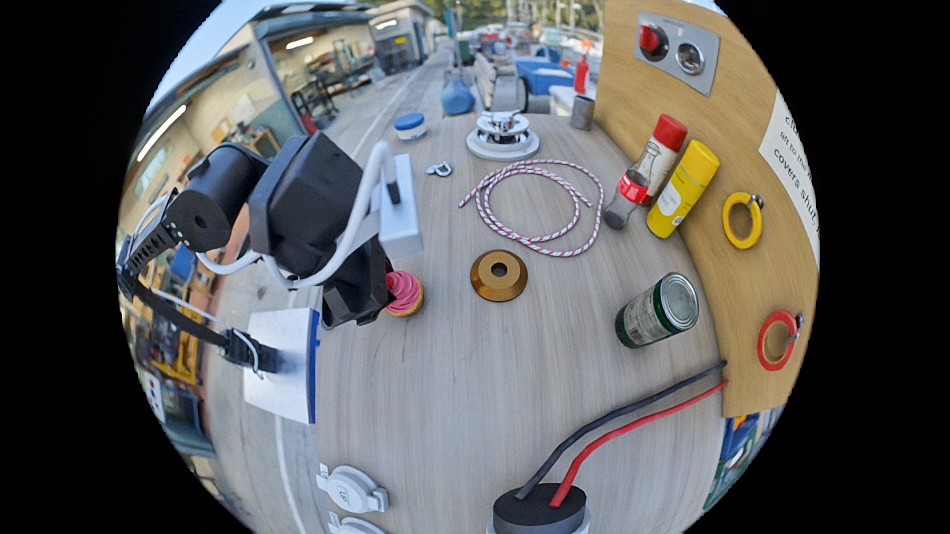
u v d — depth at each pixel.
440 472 0.177
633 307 0.218
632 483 0.112
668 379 0.190
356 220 0.115
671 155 0.243
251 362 0.322
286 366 0.413
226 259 1.674
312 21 1.433
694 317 0.142
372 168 0.103
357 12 2.504
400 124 0.523
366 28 3.569
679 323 0.145
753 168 0.088
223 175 0.072
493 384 0.240
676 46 0.124
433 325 0.289
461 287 0.316
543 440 0.190
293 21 1.036
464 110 1.408
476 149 0.484
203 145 1.545
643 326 0.190
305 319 0.490
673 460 0.104
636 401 0.189
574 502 0.082
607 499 0.108
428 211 0.405
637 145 0.402
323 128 3.171
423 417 0.222
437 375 0.252
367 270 0.198
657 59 0.198
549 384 0.230
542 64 2.185
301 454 0.650
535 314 0.282
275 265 0.114
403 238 0.125
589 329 0.259
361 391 0.242
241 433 0.595
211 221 0.071
